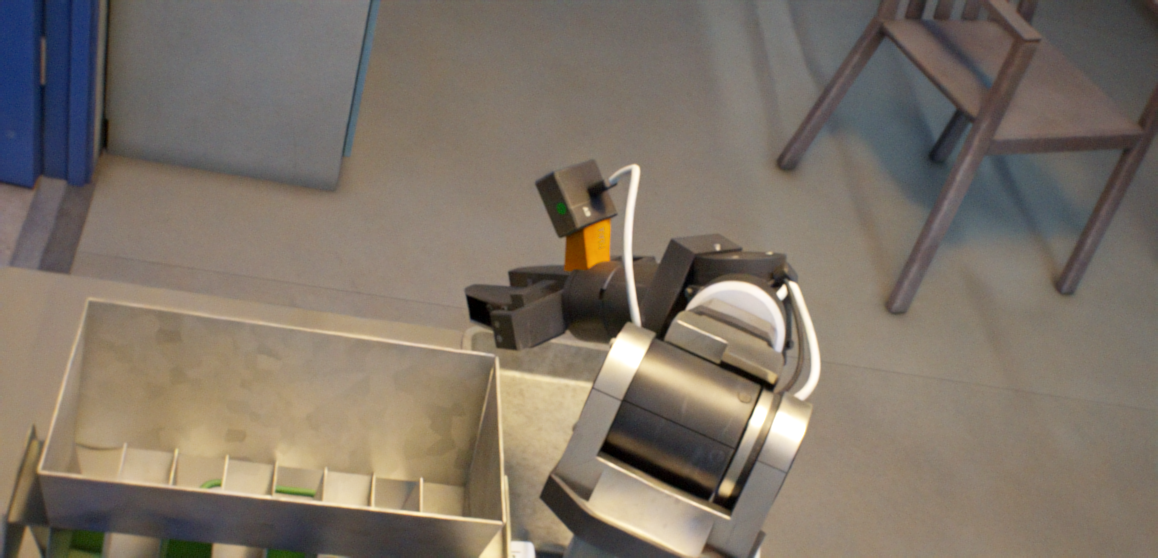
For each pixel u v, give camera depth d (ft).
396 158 9.134
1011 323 9.662
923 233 8.999
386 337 3.870
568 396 3.886
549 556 3.396
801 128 10.100
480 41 10.561
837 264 9.619
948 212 8.877
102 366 2.456
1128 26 14.395
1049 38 13.594
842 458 8.116
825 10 12.665
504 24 10.857
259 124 8.300
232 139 8.358
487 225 8.860
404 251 8.438
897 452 8.292
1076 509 8.351
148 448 2.530
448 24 10.620
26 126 7.632
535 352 3.878
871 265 9.726
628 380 1.919
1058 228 10.839
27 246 7.579
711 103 10.817
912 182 10.753
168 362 2.475
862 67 9.688
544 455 3.689
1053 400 9.118
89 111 7.762
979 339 9.410
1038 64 9.562
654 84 10.796
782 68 11.582
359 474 2.624
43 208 7.840
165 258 7.815
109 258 7.692
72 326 3.579
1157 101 9.130
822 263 9.578
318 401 2.554
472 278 8.423
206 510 2.253
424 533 2.338
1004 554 7.881
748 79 11.276
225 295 7.724
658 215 9.470
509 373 3.887
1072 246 10.689
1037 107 9.052
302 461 2.593
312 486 3.401
